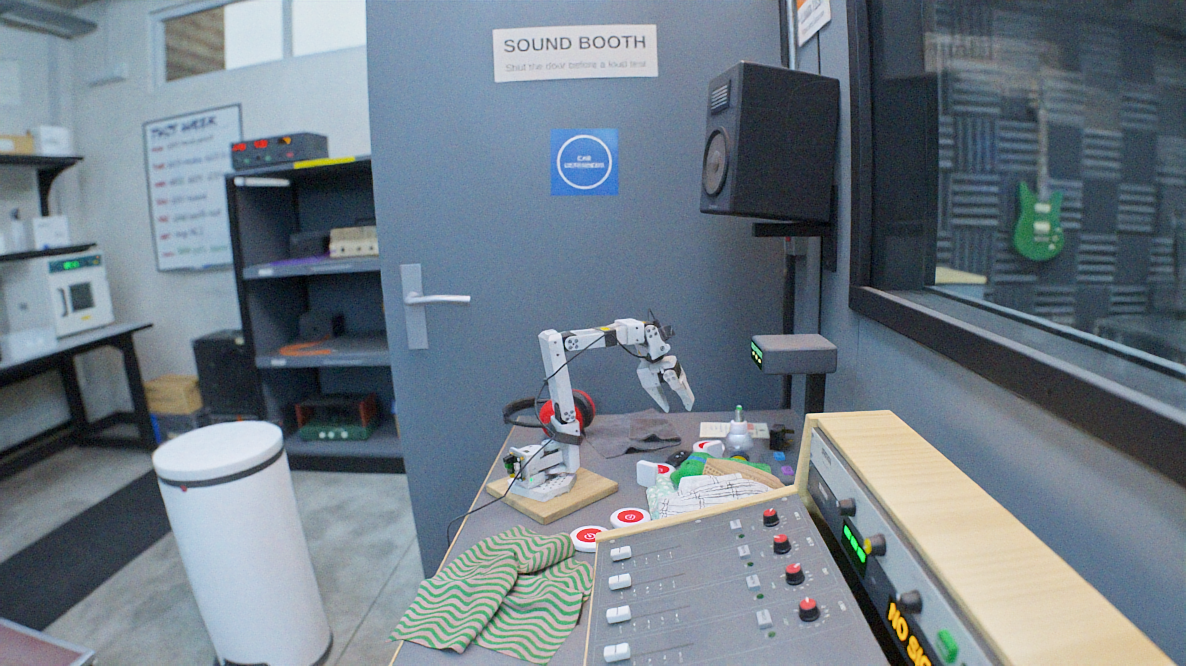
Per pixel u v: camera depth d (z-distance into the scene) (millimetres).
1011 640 310
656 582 648
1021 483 497
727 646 516
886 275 918
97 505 2349
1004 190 2767
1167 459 310
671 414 1337
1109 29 2534
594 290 1362
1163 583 311
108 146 3069
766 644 503
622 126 1283
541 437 1229
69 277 2577
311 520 2340
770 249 1366
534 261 1339
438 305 1347
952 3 2600
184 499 1248
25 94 2627
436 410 1403
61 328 2525
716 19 1239
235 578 1314
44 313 2478
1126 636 289
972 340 576
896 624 449
